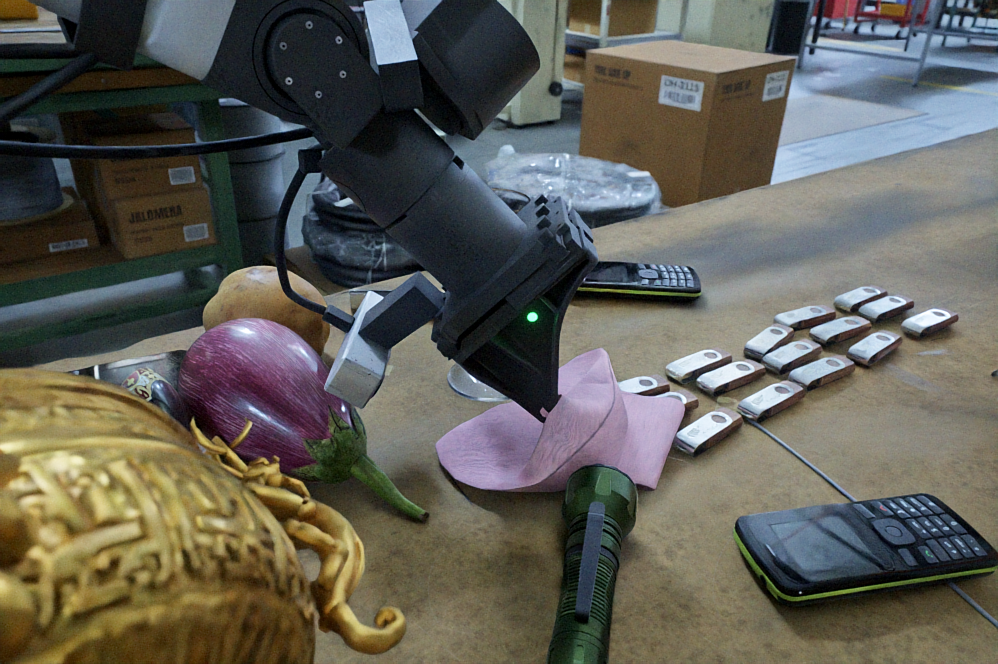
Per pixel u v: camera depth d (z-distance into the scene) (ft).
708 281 2.453
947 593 1.334
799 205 3.135
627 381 1.838
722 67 10.007
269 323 1.569
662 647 1.215
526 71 1.340
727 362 1.966
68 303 8.594
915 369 1.998
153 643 0.560
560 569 1.352
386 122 1.261
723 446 1.682
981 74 23.056
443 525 1.441
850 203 3.171
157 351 1.979
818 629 1.256
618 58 10.678
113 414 0.725
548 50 15.816
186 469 0.672
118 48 1.000
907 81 21.934
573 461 1.480
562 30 15.825
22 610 0.432
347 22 1.122
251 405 1.443
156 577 0.571
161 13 1.008
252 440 1.455
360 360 1.394
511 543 1.404
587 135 11.489
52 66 5.768
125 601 0.551
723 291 2.389
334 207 7.796
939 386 1.928
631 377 1.925
